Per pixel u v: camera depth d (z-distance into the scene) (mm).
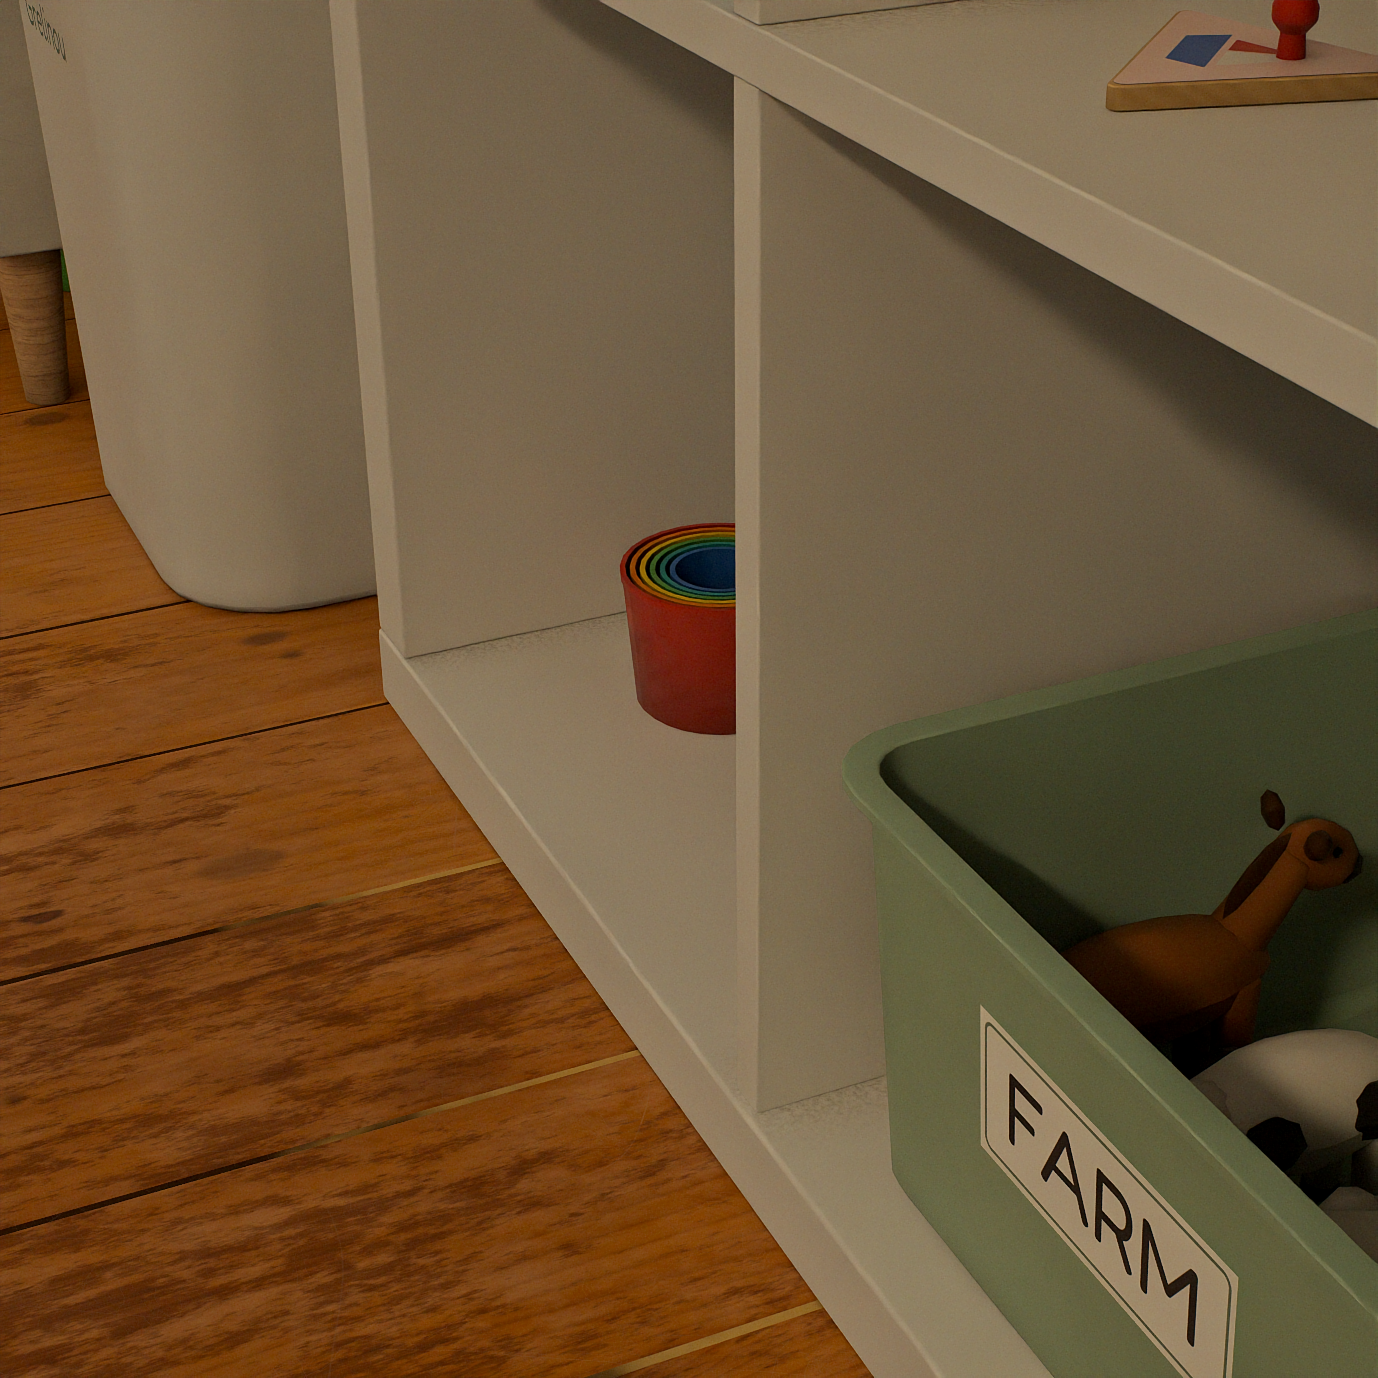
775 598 724
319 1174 845
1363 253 479
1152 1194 611
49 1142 862
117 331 1186
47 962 958
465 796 1047
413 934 972
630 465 1101
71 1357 770
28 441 1414
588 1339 774
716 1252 808
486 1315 784
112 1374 763
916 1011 723
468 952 961
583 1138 860
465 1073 893
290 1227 822
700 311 1081
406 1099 881
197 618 1215
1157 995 741
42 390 1455
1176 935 751
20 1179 845
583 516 1102
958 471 732
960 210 692
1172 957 746
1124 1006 738
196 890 1002
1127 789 773
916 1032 728
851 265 685
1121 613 783
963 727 737
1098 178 523
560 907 954
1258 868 757
